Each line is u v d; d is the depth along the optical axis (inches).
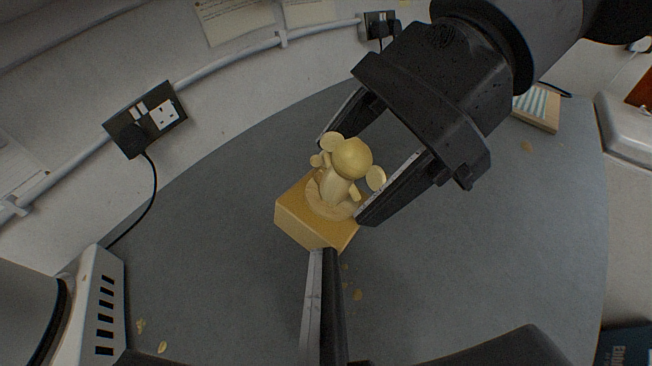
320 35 17.69
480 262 6.90
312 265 3.02
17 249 7.81
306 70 19.11
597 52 17.09
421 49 4.00
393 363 5.32
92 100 8.71
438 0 3.45
